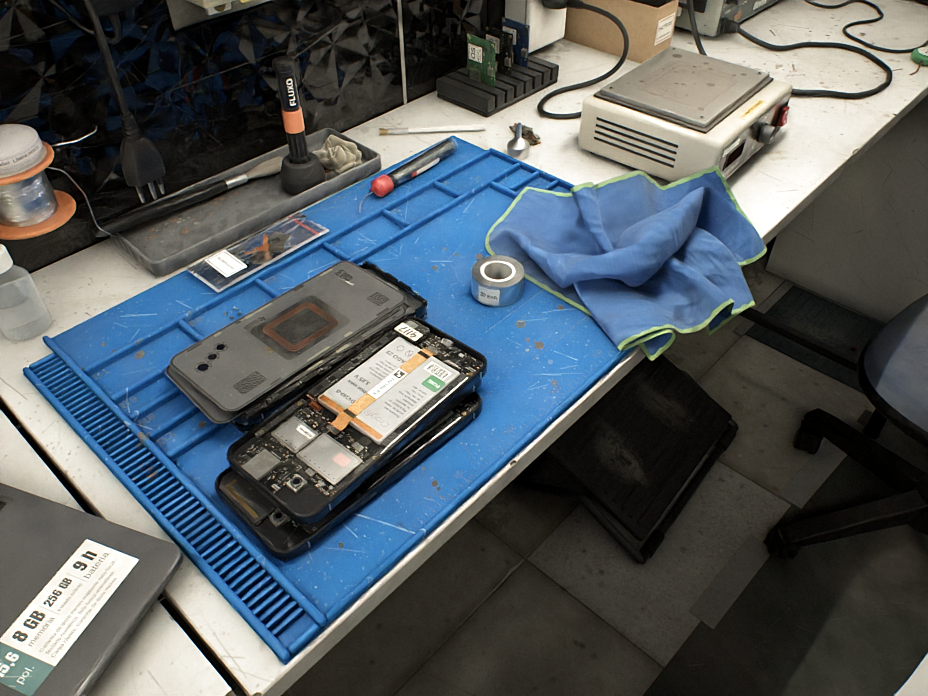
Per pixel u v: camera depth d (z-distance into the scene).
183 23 0.630
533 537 1.403
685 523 1.426
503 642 1.254
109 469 0.470
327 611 0.399
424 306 0.561
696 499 1.467
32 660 0.363
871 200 1.719
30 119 0.565
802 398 1.666
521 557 1.372
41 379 0.523
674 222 0.579
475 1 0.865
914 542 1.396
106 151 0.622
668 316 0.570
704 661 1.230
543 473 1.512
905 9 1.085
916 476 1.336
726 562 1.365
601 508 1.451
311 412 0.474
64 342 0.554
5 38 0.528
